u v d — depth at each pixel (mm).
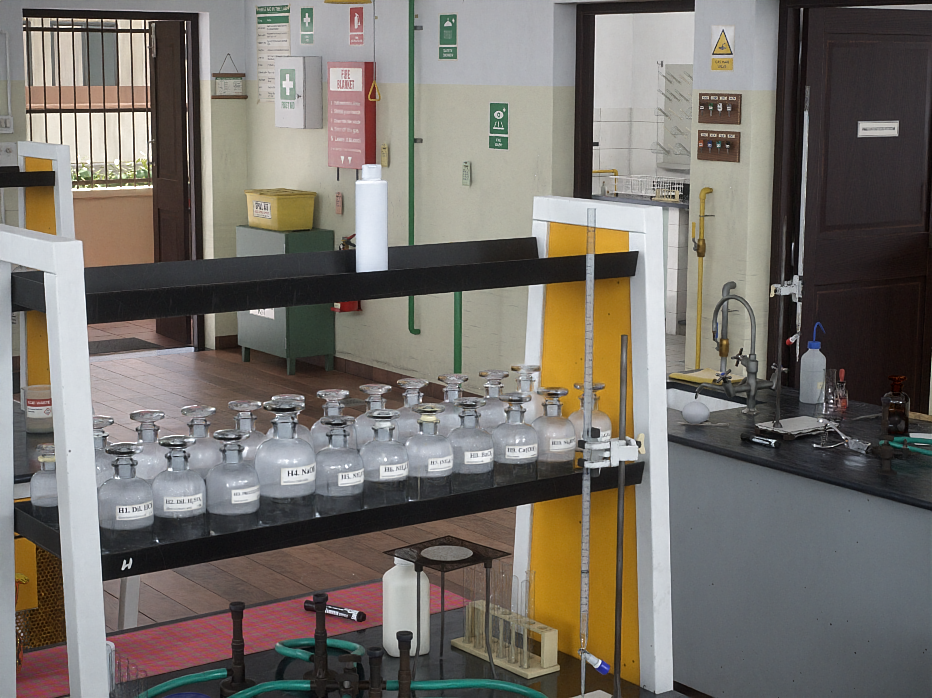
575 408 2846
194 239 10869
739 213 7313
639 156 12611
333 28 9848
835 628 4267
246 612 3124
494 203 8737
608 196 11951
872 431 4708
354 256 2667
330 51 9897
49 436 4592
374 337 9793
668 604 2736
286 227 10006
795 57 7249
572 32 8294
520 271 2539
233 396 9364
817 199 7397
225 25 10621
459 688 2652
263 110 10603
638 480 2707
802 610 4354
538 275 2563
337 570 6153
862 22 7383
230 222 10830
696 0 7407
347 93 9647
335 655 2901
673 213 11475
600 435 2514
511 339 8725
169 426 8581
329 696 2713
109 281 2429
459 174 8964
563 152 8363
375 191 2601
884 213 7633
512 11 8469
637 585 2758
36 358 4840
